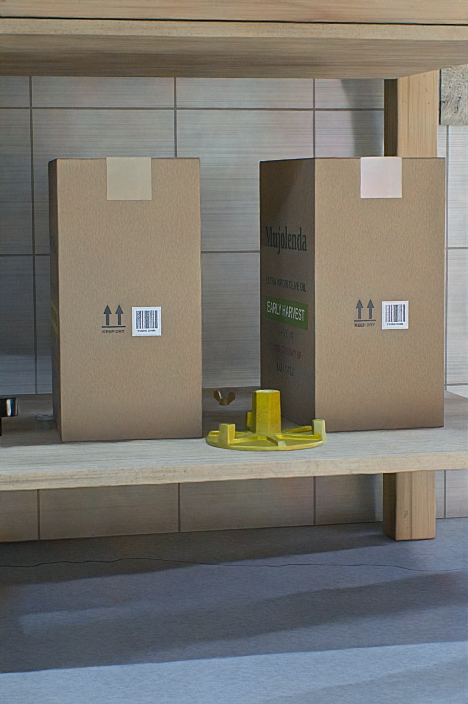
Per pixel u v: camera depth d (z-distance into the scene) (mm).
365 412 1809
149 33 1543
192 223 1741
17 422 1895
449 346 2369
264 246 1971
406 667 1657
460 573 2057
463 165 2346
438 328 1822
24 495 2253
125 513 2287
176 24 1548
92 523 2278
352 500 2359
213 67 1953
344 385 1800
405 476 2235
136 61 1853
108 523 2283
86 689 1591
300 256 1828
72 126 2217
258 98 2270
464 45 1670
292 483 2337
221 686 1598
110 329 1739
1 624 1831
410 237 1802
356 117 2304
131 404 1751
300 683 1606
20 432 1817
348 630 1796
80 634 1787
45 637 1776
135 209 1730
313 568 2089
